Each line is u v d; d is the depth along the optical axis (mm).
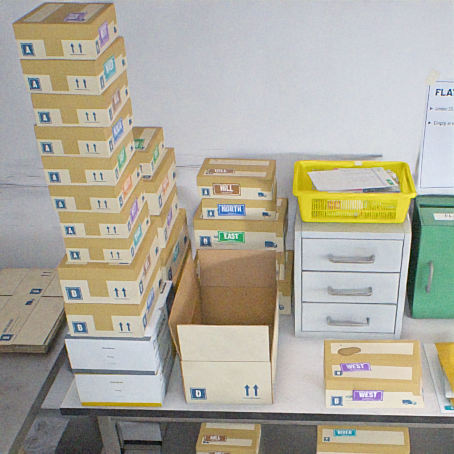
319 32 1800
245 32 1803
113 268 1520
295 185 1790
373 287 1880
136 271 1538
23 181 2064
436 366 1883
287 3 1760
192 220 2130
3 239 2182
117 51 1398
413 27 1788
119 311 1583
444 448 2398
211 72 1865
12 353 1909
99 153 1379
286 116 1933
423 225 1891
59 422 2506
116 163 1429
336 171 1888
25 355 1902
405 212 1805
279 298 2046
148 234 1649
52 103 1322
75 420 2519
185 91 1897
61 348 1930
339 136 1964
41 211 2122
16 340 1907
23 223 2147
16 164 2032
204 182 1862
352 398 1731
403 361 1765
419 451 2385
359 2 1756
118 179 1445
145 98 1910
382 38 1806
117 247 1515
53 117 1338
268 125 1949
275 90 1891
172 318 1636
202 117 1939
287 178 2042
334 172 1882
